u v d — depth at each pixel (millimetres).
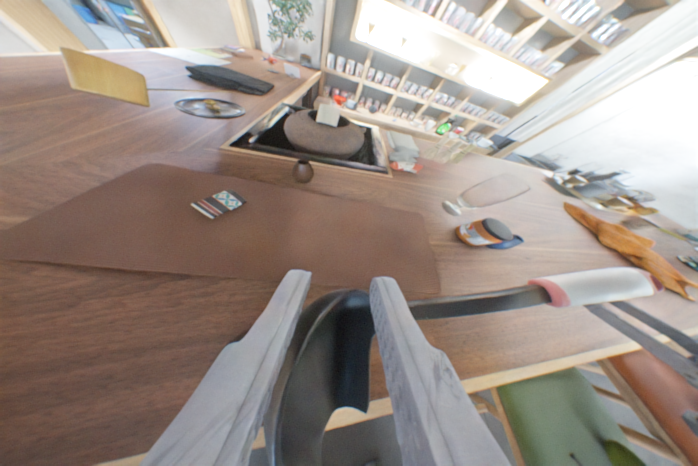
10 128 243
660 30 1101
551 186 798
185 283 176
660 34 1112
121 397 121
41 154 229
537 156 2220
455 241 339
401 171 487
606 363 532
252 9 972
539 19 1005
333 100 1462
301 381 63
